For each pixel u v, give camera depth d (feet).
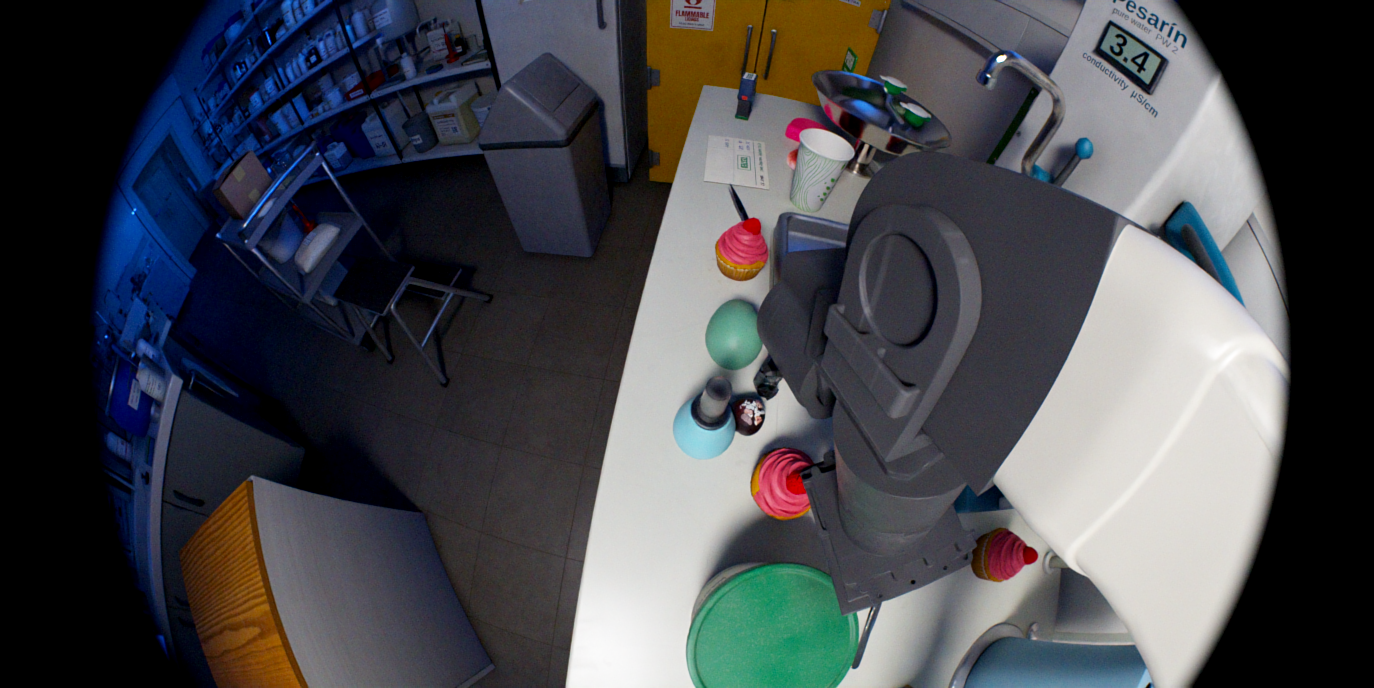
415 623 2.072
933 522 0.390
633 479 1.044
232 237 1.819
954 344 0.168
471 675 2.216
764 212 1.595
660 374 1.203
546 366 4.346
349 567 1.735
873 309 0.242
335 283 3.866
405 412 3.902
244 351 3.926
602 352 4.478
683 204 1.585
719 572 0.932
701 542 0.970
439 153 5.814
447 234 5.336
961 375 0.186
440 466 3.655
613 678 0.760
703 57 3.673
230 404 2.196
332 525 1.805
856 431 0.359
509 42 3.383
